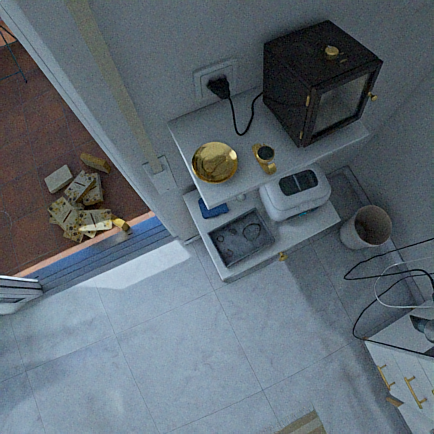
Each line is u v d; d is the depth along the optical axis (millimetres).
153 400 1493
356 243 1547
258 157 530
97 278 1685
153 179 804
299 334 1581
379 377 1497
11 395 1496
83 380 1523
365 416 1441
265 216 946
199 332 1596
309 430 1427
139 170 736
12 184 1863
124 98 452
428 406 1044
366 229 1709
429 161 1143
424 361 953
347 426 1430
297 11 460
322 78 427
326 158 1416
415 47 744
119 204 1807
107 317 1623
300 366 1532
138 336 1593
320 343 1563
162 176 813
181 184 935
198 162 568
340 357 1537
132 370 1540
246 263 907
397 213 1498
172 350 1570
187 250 1724
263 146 536
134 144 625
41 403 1484
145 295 1656
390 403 1455
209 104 614
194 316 1621
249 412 1469
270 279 1669
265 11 435
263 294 1647
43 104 2037
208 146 574
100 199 1741
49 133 1963
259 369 1534
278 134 590
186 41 430
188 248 1727
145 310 1633
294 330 1588
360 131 591
